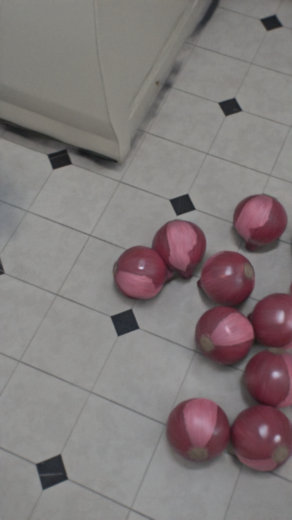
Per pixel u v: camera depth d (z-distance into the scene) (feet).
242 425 2.232
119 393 2.492
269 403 2.312
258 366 2.323
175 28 3.140
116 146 2.883
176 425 2.224
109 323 2.632
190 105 3.203
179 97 3.227
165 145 3.081
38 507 2.295
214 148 3.075
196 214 2.893
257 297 2.696
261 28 3.463
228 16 3.505
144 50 2.734
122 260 2.540
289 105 3.208
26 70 2.516
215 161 3.038
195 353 2.574
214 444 2.198
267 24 3.478
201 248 2.596
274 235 2.655
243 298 2.530
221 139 3.102
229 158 3.047
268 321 2.401
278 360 2.315
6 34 2.341
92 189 2.953
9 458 2.374
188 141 3.094
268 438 2.178
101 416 2.449
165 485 2.333
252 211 2.626
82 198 2.928
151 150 3.065
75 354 2.567
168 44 3.121
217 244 2.819
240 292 2.497
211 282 2.504
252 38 3.428
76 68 2.347
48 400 2.477
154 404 2.473
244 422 2.232
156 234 2.629
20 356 2.561
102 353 2.570
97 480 2.339
